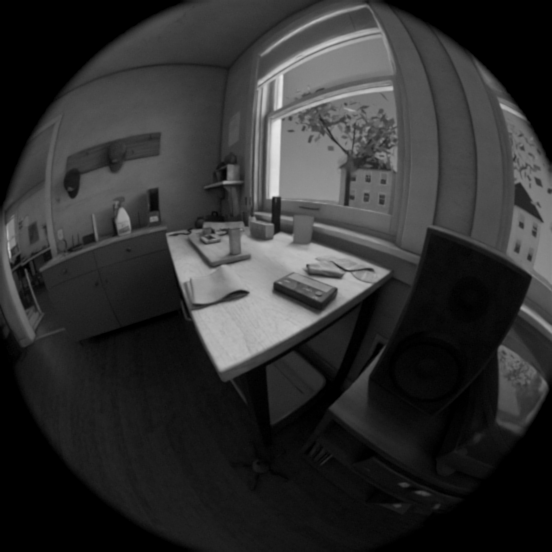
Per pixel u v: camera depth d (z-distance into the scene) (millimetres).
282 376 921
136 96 579
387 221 554
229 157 1011
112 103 452
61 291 538
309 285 341
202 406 697
